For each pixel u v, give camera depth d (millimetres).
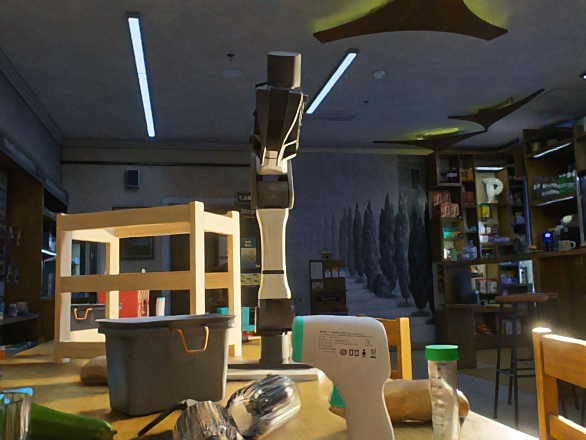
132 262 7150
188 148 7446
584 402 3419
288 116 856
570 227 5998
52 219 5350
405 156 8120
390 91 5707
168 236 7282
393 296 7839
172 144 7383
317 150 7847
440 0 3709
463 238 7846
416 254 7984
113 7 3862
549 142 6484
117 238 1715
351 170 7920
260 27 4221
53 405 917
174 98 5731
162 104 5905
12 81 4958
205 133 7051
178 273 1360
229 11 3964
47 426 653
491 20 4215
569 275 4539
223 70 5028
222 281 1565
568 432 1184
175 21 4089
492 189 8123
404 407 724
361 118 6605
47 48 4478
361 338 501
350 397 502
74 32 4216
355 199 7883
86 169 7160
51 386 1105
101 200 7155
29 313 4306
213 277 1575
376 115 6504
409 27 4088
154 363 838
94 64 4819
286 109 857
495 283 7895
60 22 4054
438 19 3976
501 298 3691
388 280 7850
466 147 8179
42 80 5146
